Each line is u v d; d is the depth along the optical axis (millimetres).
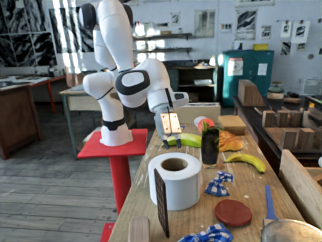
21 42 5183
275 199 643
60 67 5295
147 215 604
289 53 4605
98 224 1757
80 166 2630
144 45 4771
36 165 2692
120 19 760
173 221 580
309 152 892
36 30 5039
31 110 3221
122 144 1203
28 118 3176
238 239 518
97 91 1078
